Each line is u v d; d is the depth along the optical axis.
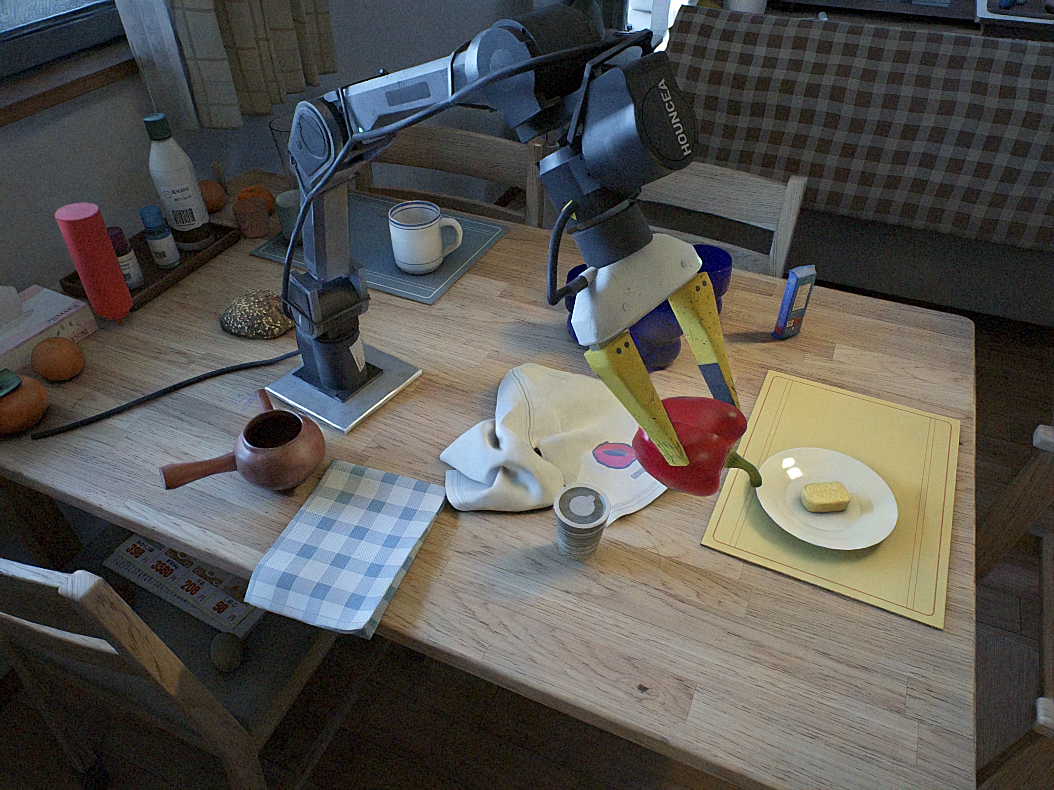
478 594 0.789
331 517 0.861
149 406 1.017
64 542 1.279
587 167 0.511
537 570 0.811
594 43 0.480
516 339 1.126
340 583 0.792
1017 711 1.143
